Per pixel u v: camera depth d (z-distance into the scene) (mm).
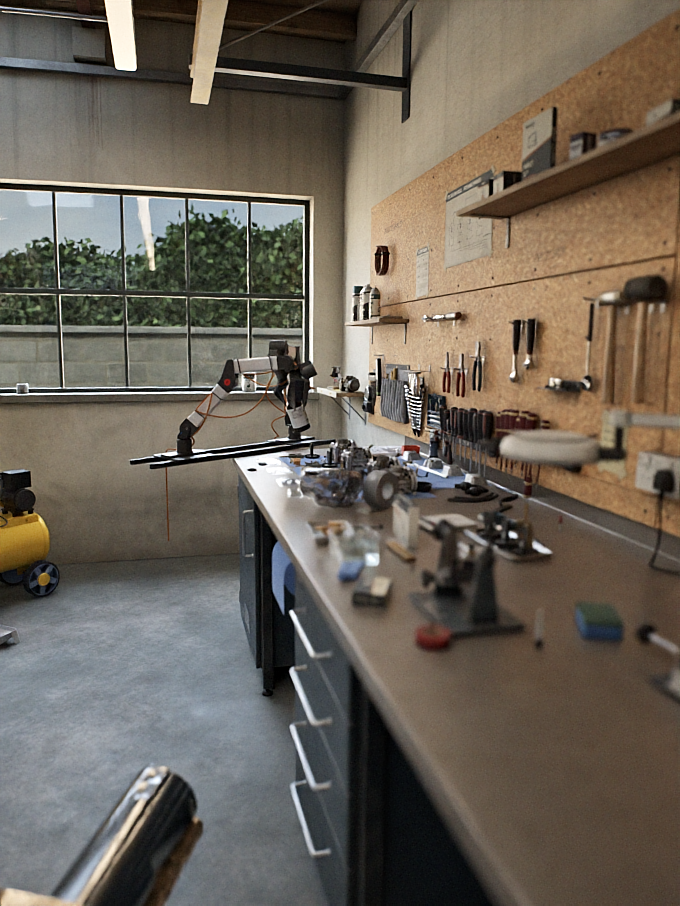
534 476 2169
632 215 1673
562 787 750
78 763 2252
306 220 4524
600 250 1803
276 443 3370
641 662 1056
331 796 1474
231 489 4548
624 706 924
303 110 4297
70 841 1887
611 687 977
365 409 3833
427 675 1012
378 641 1129
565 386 1979
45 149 3956
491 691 965
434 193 2882
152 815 1431
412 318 3185
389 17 3314
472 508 2083
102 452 4300
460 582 1212
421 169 3111
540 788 748
